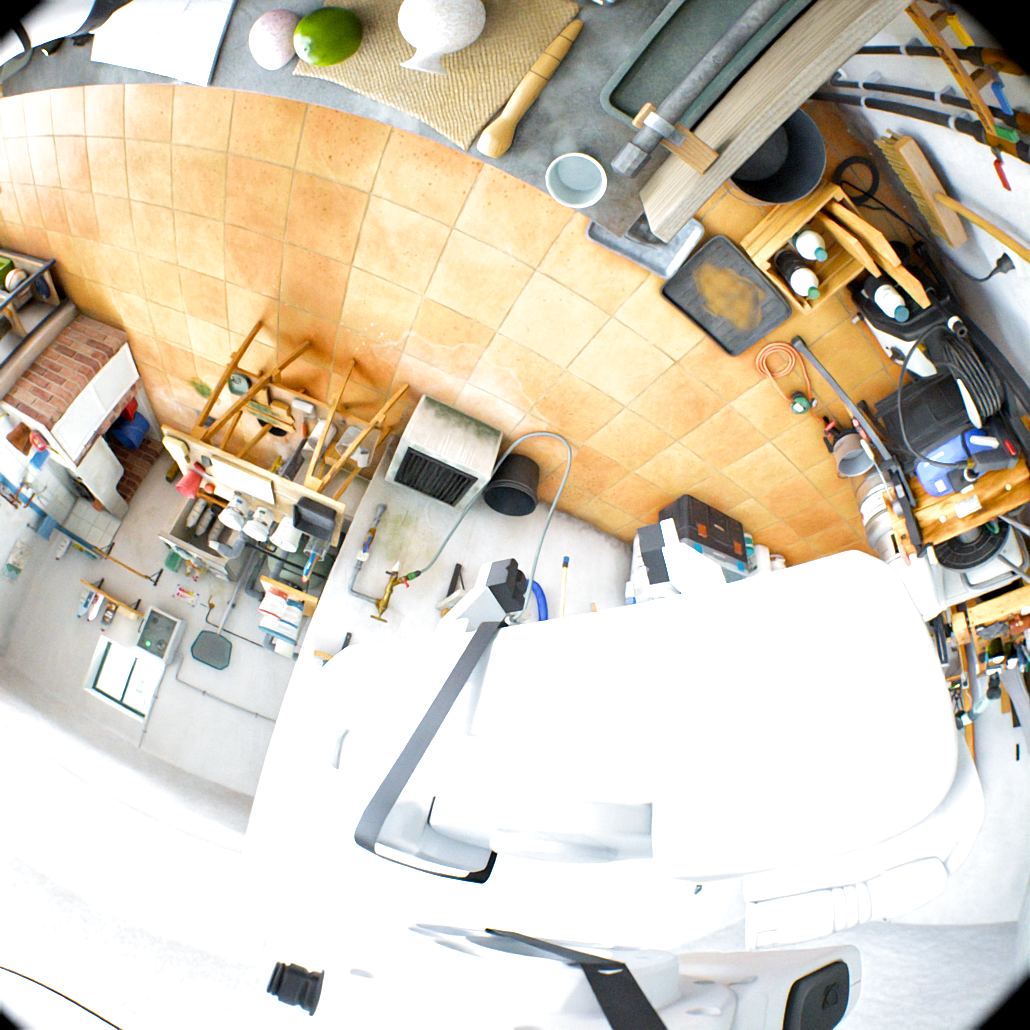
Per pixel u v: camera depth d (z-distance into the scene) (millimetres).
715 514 2065
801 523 1983
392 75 237
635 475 2024
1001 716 1146
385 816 73
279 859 1131
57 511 1984
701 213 871
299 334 1618
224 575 2524
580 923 1478
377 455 2375
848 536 1947
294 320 1545
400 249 1199
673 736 75
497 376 1664
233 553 1704
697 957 65
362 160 900
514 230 1080
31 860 504
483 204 1014
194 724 2197
